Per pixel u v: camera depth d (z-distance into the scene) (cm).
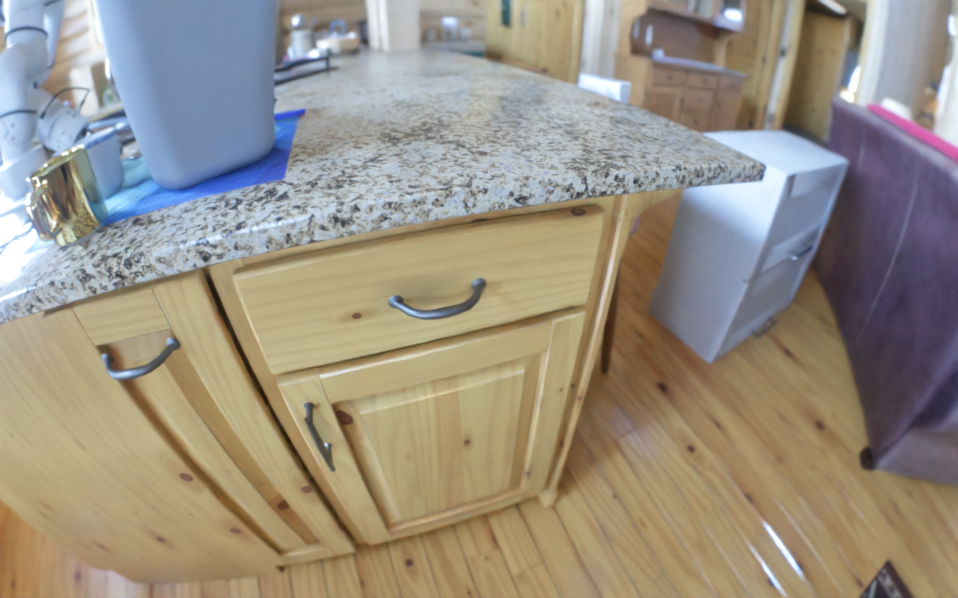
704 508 96.3
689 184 46.5
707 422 120.1
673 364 141.7
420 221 37.5
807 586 70.8
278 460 53.6
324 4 266.9
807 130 554.5
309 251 40.0
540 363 62.7
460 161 43.1
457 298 47.5
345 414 54.4
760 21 330.4
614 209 50.6
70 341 31.6
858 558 71.9
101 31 23.8
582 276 52.5
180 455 47.4
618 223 50.6
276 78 118.3
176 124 33.8
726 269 124.3
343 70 123.8
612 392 132.3
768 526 88.3
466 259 44.8
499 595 81.6
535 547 91.6
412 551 90.5
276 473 55.2
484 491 80.3
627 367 141.2
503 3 273.4
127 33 24.7
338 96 80.1
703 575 80.8
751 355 143.6
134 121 31.3
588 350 64.5
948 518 67.3
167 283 33.7
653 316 162.9
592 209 47.3
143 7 24.2
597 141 50.8
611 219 51.5
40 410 35.4
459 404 59.6
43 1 28.8
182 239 30.5
